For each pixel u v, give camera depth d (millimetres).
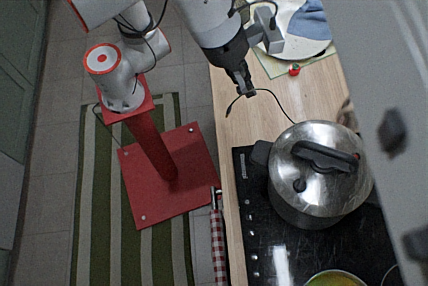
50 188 1999
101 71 1051
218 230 1105
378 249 873
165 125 2111
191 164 1978
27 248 1863
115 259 1801
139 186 1946
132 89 1185
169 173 1863
